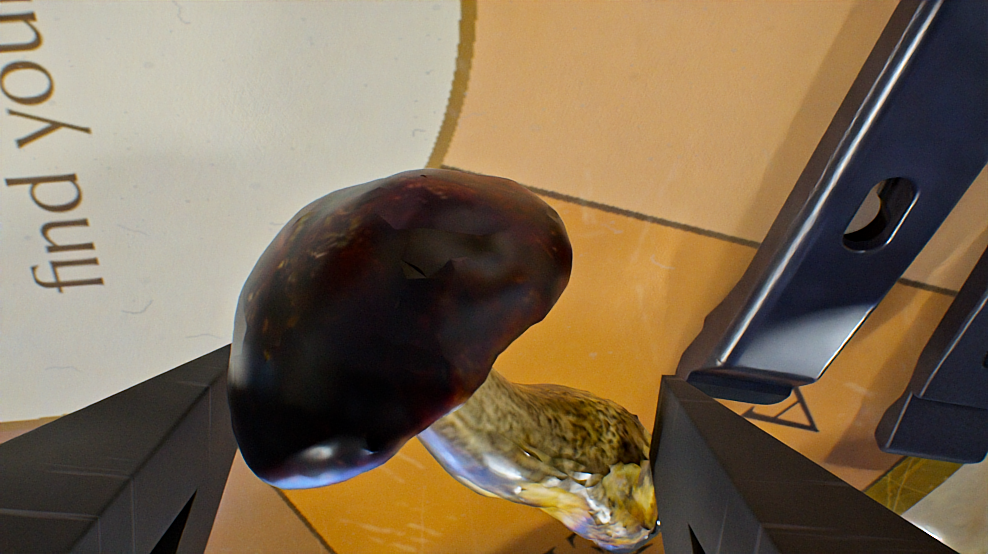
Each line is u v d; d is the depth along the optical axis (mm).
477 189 133
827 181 199
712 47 196
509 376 233
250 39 188
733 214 216
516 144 203
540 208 135
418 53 192
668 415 155
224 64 190
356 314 124
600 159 207
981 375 231
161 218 205
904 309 233
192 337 220
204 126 196
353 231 128
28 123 193
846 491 131
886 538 122
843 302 214
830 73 201
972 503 269
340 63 192
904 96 189
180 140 197
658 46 195
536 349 230
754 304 214
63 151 196
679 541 149
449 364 123
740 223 217
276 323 128
